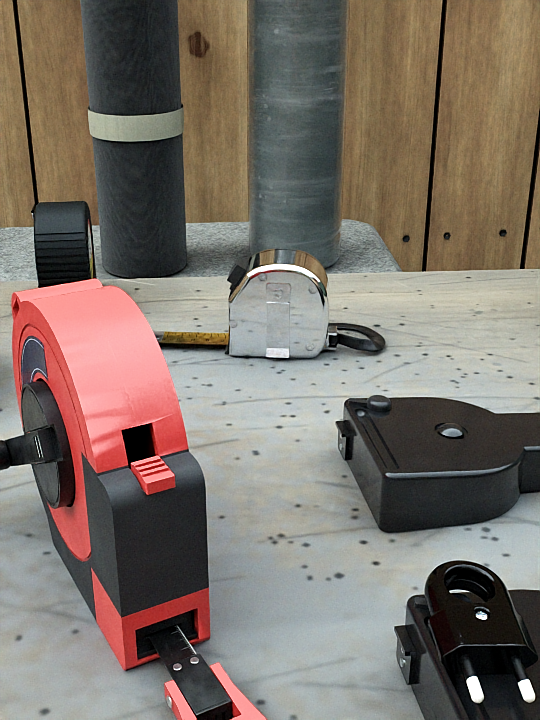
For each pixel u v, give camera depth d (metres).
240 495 0.470
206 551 0.353
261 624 0.383
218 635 0.377
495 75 1.170
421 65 1.158
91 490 0.345
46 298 0.375
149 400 0.344
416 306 0.701
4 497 0.467
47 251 0.651
